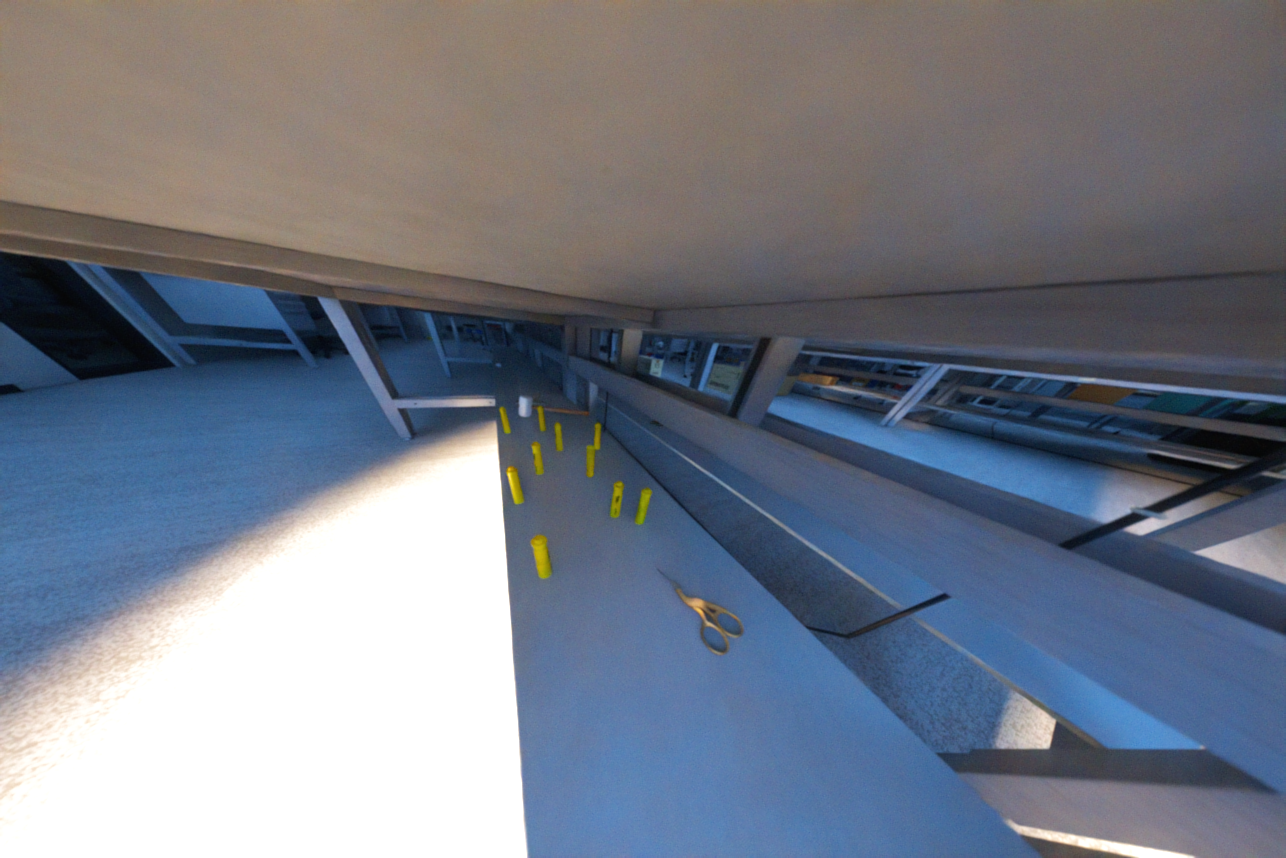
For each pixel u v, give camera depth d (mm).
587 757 226
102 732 350
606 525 502
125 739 347
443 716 397
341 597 543
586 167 94
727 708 266
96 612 476
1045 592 187
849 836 202
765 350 424
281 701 394
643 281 272
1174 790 216
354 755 354
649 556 441
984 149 68
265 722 373
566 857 182
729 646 317
